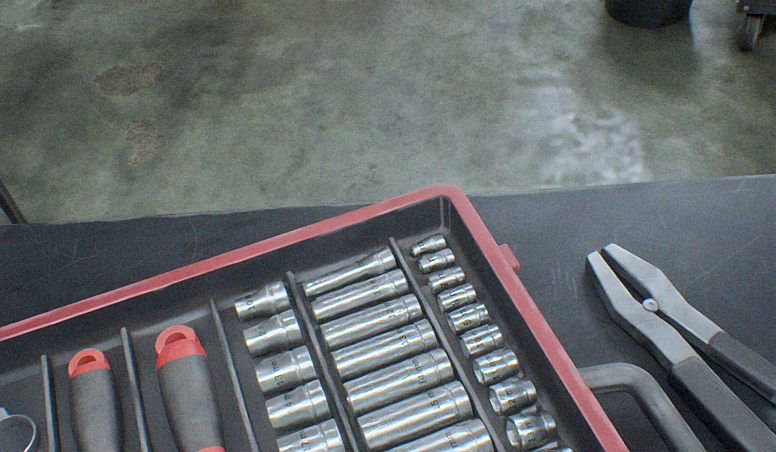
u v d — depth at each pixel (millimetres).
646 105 1910
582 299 553
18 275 620
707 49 2023
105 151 1997
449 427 461
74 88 2184
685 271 560
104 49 2294
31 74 2247
